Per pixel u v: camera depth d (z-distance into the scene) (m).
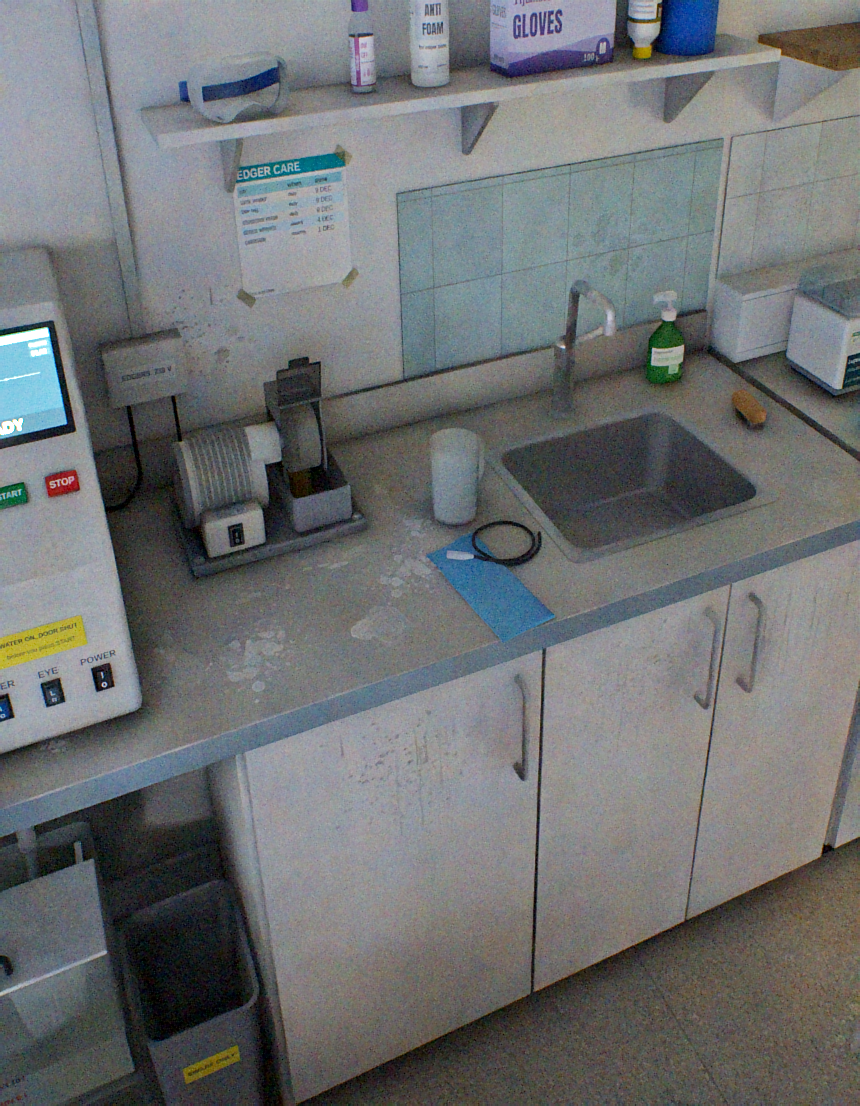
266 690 1.438
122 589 1.631
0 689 1.287
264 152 1.715
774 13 2.006
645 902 2.019
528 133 1.898
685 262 2.163
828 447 1.928
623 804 1.855
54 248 1.642
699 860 2.035
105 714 1.367
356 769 1.544
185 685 1.450
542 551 1.686
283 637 1.528
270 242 1.782
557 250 2.021
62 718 1.342
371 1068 1.878
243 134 1.523
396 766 1.576
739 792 1.992
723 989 2.108
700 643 1.752
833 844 2.234
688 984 2.119
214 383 1.851
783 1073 1.967
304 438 1.671
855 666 1.974
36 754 1.351
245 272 1.786
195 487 1.638
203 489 1.643
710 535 1.710
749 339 2.205
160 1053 1.722
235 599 1.604
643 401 2.091
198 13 1.584
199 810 2.258
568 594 1.593
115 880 2.235
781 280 2.204
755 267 2.247
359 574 1.648
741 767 1.959
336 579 1.639
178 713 1.406
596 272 2.081
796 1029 2.036
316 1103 1.944
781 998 2.089
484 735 1.628
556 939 1.947
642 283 2.140
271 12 1.627
